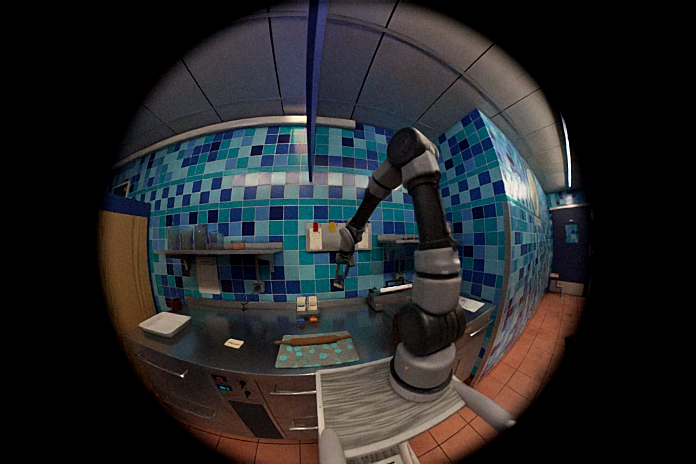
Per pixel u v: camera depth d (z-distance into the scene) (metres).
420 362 0.217
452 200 1.102
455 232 1.096
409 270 1.145
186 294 0.727
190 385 0.260
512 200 0.644
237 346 0.455
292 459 0.256
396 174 0.339
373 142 1.085
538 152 0.679
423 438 0.355
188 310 0.616
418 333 0.227
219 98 0.530
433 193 0.255
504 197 0.622
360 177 1.054
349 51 0.405
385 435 0.124
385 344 0.548
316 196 0.980
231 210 0.841
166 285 0.670
